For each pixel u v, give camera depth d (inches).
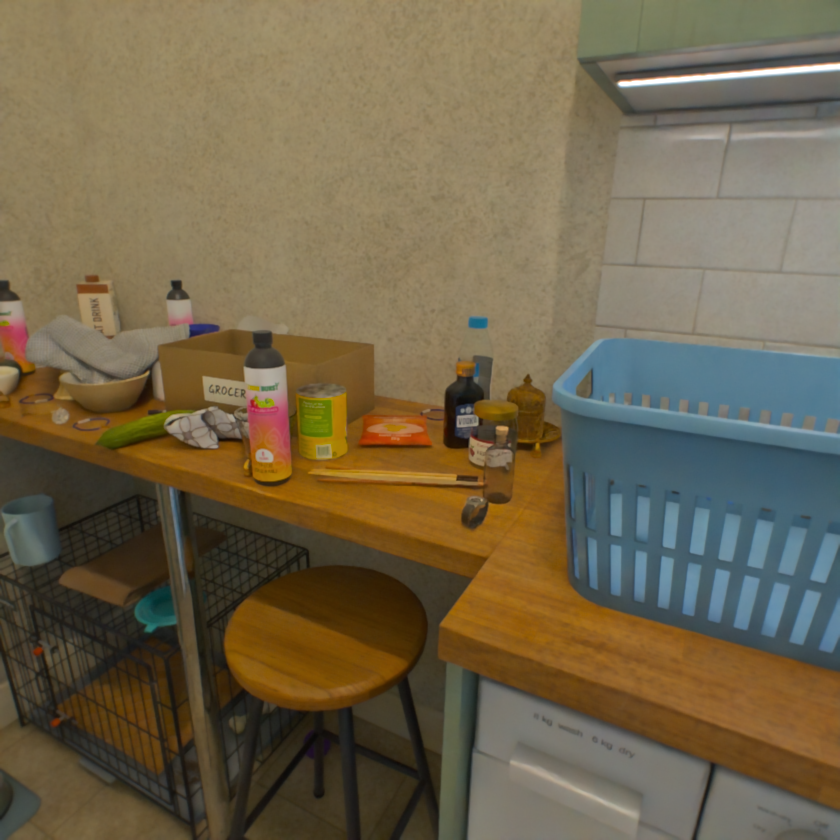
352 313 46.88
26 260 53.33
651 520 19.41
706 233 33.56
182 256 53.70
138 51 49.11
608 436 18.84
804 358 26.26
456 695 22.20
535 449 35.37
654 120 33.11
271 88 44.28
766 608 18.93
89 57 51.83
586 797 20.63
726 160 32.10
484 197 39.22
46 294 55.43
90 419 40.39
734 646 19.81
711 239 33.53
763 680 18.33
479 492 30.83
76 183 56.16
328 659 32.51
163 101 49.44
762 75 25.08
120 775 51.95
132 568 50.24
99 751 55.49
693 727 17.08
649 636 20.20
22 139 51.32
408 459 34.96
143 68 49.39
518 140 37.15
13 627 58.11
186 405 41.22
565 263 38.04
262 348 28.95
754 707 17.29
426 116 39.43
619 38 22.46
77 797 51.51
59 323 43.52
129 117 51.72
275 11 42.28
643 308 36.31
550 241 38.07
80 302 54.53
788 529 17.57
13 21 49.17
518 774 21.81
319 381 36.29
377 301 45.47
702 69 23.83
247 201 48.44
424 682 55.40
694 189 33.20
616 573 23.58
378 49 39.60
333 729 58.99
